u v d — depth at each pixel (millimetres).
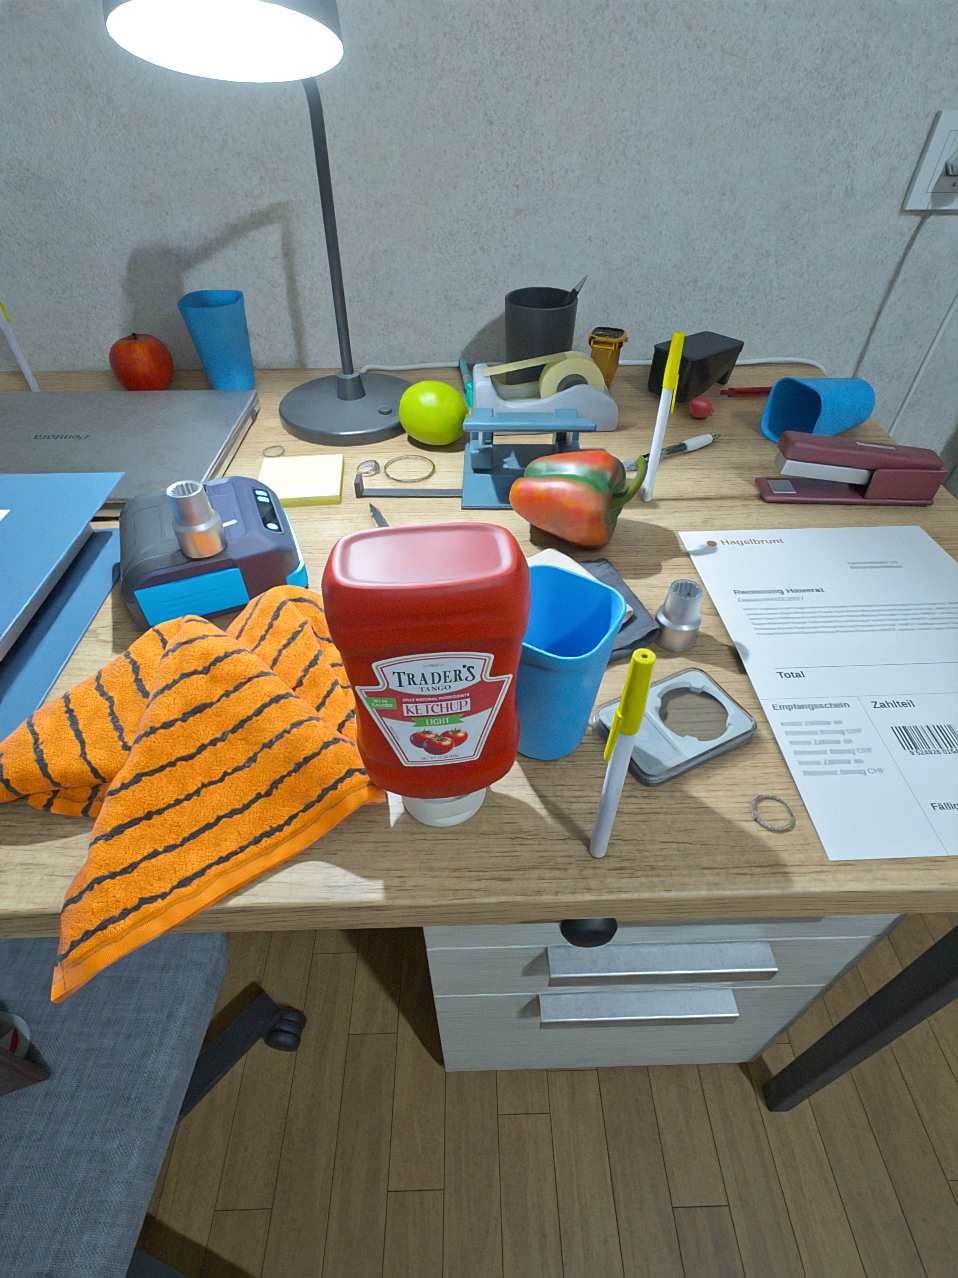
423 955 1000
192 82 631
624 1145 830
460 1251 758
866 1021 634
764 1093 865
